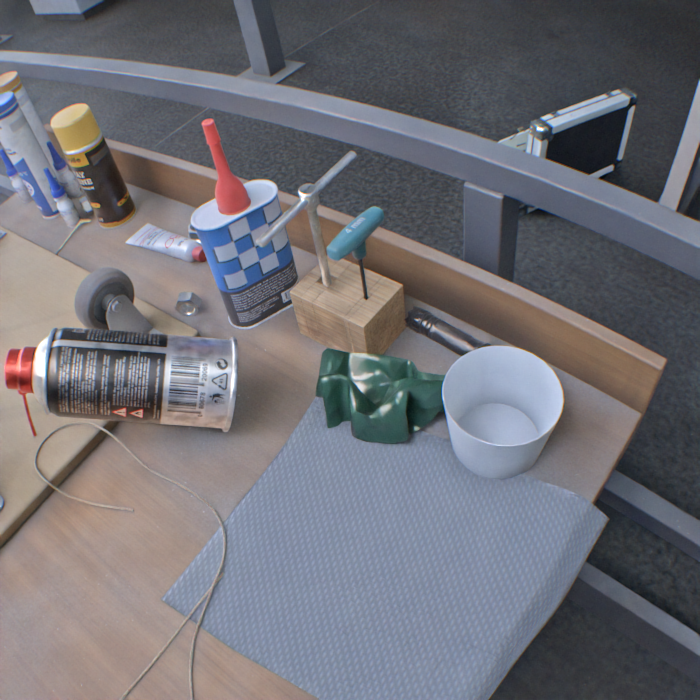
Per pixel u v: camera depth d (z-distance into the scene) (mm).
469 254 746
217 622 620
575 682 1276
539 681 1297
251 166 2439
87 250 967
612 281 1792
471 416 671
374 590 604
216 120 2700
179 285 874
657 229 529
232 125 2646
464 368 625
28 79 3588
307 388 739
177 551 669
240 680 587
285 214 588
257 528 658
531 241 1937
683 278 1744
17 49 4038
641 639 1166
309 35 3033
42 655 640
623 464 1499
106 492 725
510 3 2921
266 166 2418
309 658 584
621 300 1749
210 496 694
